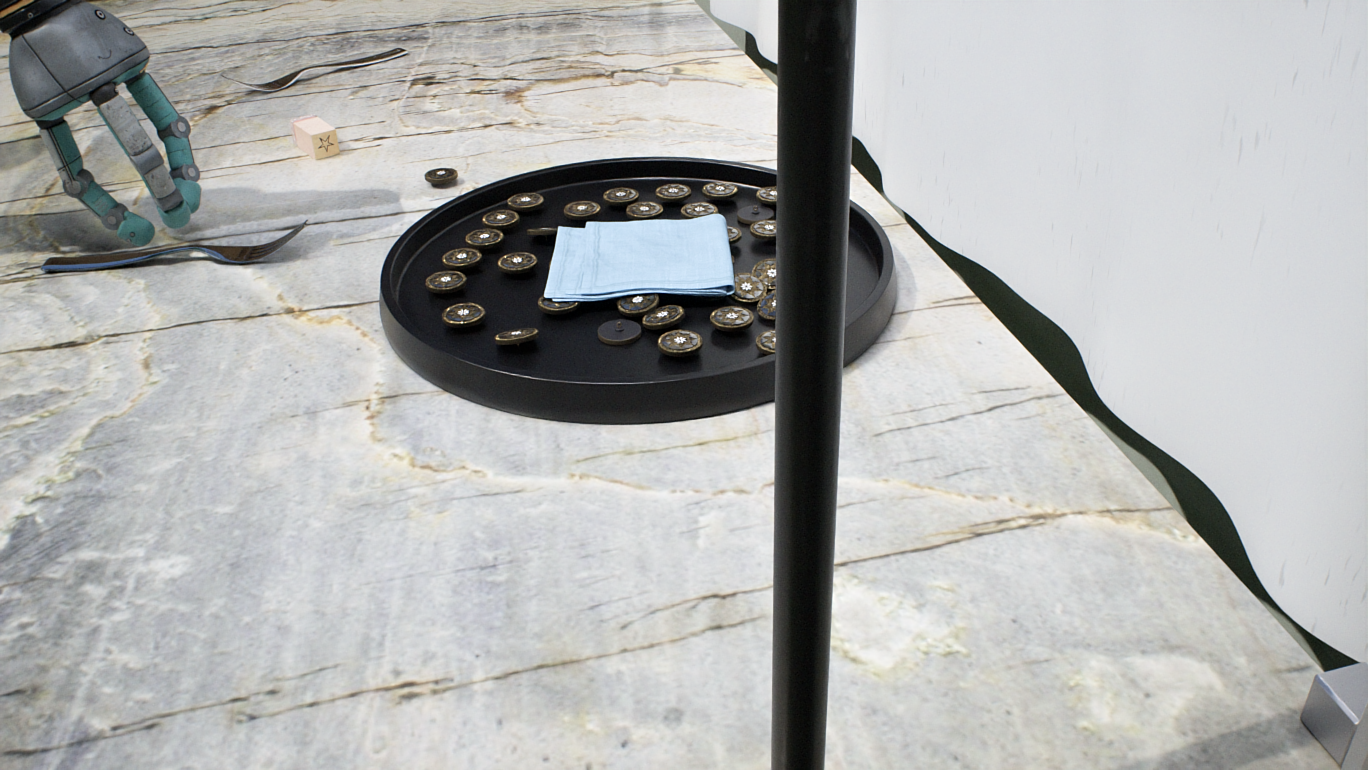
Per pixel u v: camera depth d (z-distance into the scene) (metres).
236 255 0.914
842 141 0.295
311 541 0.635
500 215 0.922
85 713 0.535
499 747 0.518
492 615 0.586
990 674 0.548
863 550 0.622
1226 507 0.643
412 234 0.884
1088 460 0.683
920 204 0.937
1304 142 0.540
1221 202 0.606
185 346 0.807
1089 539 0.625
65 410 0.744
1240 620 0.573
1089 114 0.728
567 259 0.852
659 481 0.674
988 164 0.849
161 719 0.532
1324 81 0.519
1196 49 0.595
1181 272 0.643
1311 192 0.535
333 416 0.733
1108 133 0.704
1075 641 0.564
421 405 0.742
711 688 0.545
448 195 1.006
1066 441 0.699
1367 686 0.499
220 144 1.120
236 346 0.806
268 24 1.454
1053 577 0.602
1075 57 0.731
